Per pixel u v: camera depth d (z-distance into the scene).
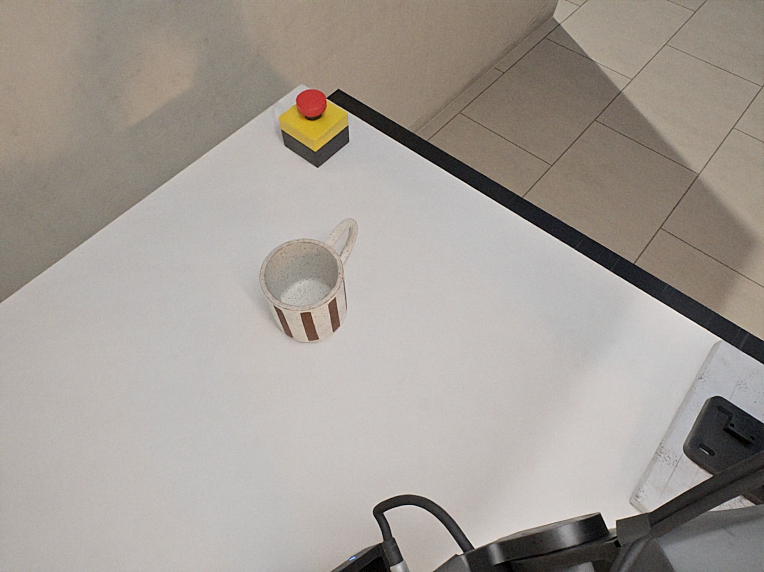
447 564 0.233
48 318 0.556
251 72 0.980
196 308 0.562
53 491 0.467
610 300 0.566
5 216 0.769
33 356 0.534
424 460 0.480
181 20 0.800
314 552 0.441
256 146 0.687
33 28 0.647
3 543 0.445
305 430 0.494
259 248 0.603
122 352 0.536
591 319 0.554
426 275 0.583
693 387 0.505
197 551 0.442
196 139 0.974
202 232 0.615
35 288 0.576
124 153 0.867
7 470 0.476
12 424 0.498
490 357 0.532
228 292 0.572
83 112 0.766
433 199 0.640
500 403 0.507
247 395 0.512
